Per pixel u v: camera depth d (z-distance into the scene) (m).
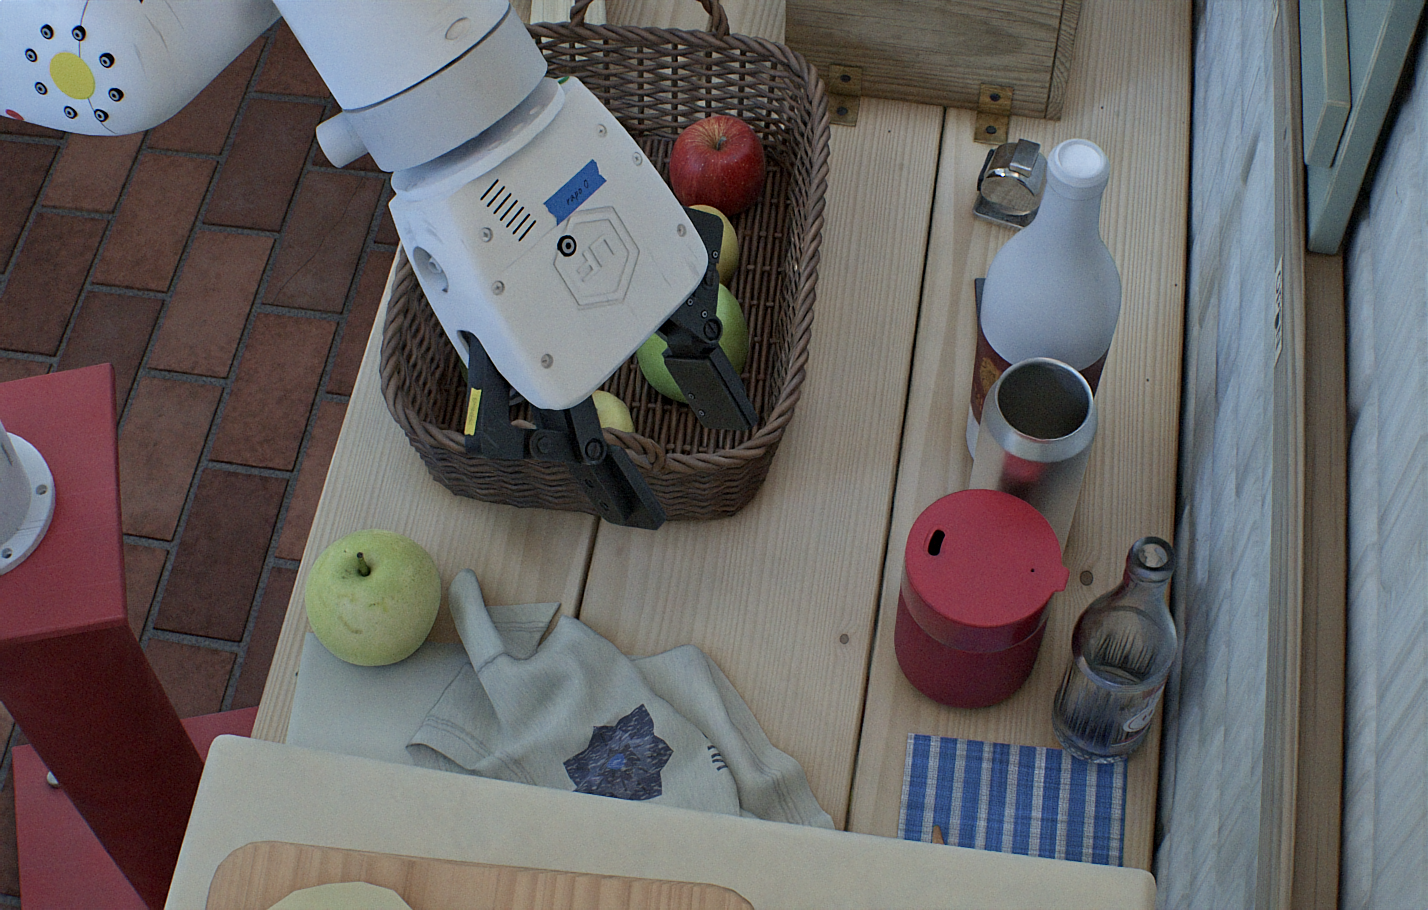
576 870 0.736
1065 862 0.740
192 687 2.219
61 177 2.615
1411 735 0.656
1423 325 0.723
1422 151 0.745
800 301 1.289
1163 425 1.355
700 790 1.191
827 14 1.443
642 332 0.807
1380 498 0.751
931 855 0.740
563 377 0.785
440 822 0.746
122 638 1.587
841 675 1.256
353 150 0.777
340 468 1.335
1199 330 1.365
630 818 0.747
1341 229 0.849
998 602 1.145
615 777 1.192
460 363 1.338
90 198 2.595
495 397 0.791
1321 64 0.806
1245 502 1.068
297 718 1.237
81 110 0.734
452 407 1.355
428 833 0.743
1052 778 1.218
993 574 1.155
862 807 1.209
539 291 0.775
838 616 1.278
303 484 2.362
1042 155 1.425
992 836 1.198
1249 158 1.211
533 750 1.201
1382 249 0.800
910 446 1.346
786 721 1.239
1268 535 0.984
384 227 2.566
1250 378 1.100
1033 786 1.215
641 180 0.805
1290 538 0.779
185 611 2.271
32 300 2.506
